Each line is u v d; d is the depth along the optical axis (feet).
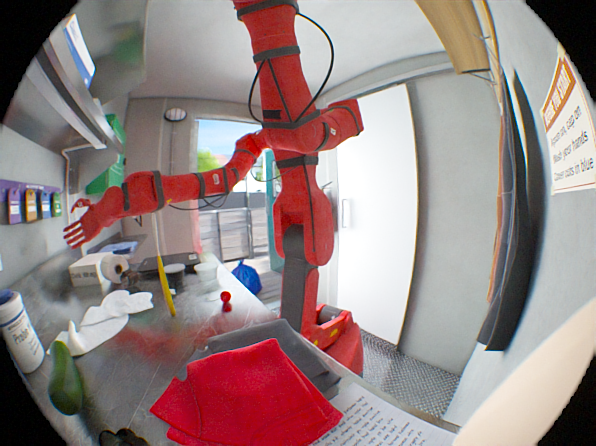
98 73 0.876
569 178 0.220
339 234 4.946
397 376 3.040
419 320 3.405
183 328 0.846
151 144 3.611
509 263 0.913
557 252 0.350
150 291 1.200
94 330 0.570
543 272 0.491
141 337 0.685
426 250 3.273
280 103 0.947
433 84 2.489
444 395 2.142
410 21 1.586
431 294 3.202
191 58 2.543
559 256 0.324
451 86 2.220
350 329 3.264
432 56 2.251
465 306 2.599
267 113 1.045
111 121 1.599
